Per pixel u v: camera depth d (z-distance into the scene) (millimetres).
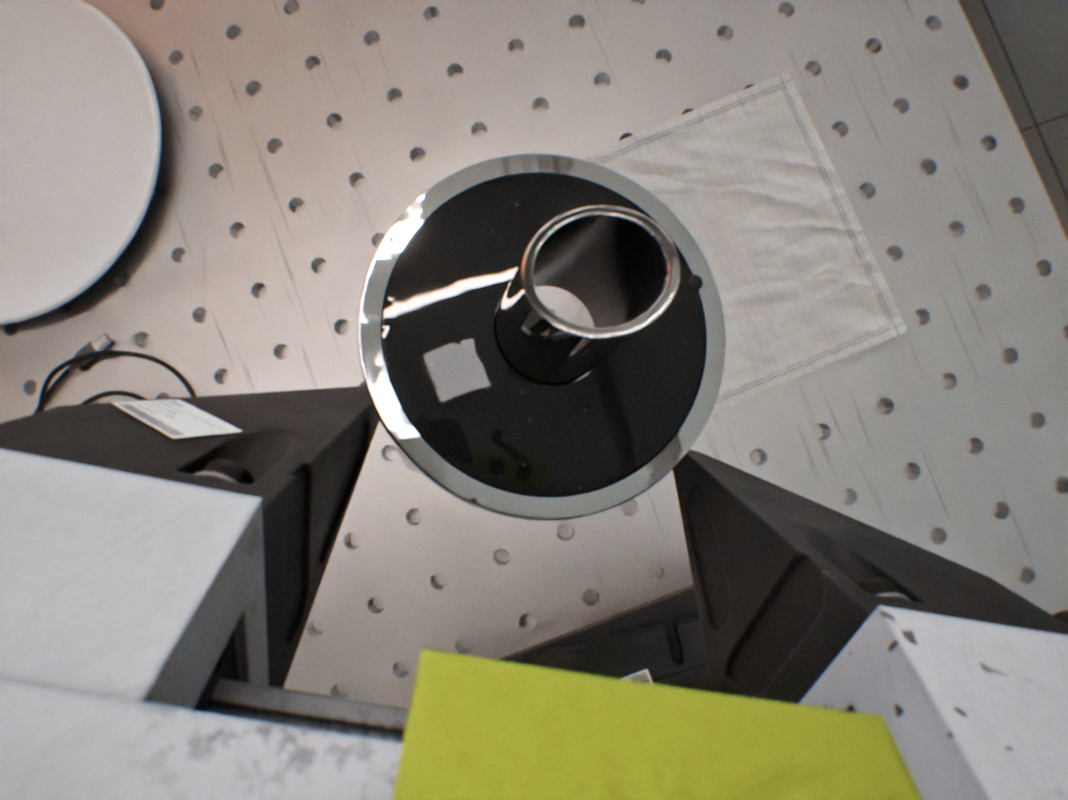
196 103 457
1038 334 424
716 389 100
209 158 455
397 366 92
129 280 455
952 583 75
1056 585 418
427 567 437
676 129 439
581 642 394
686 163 438
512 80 447
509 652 433
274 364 447
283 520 62
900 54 435
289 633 79
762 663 80
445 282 94
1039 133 1282
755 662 81
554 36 447
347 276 447
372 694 436
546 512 94
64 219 449
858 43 437
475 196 97
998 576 420
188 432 69
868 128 435
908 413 427
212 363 450
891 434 427
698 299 101
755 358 431
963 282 428
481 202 97
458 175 97
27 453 55
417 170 448
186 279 453
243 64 457
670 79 442
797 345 430
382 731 55
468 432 93
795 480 428
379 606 450
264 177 453
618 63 444
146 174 434
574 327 65
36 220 449
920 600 68
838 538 84
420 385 92
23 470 50
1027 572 425
